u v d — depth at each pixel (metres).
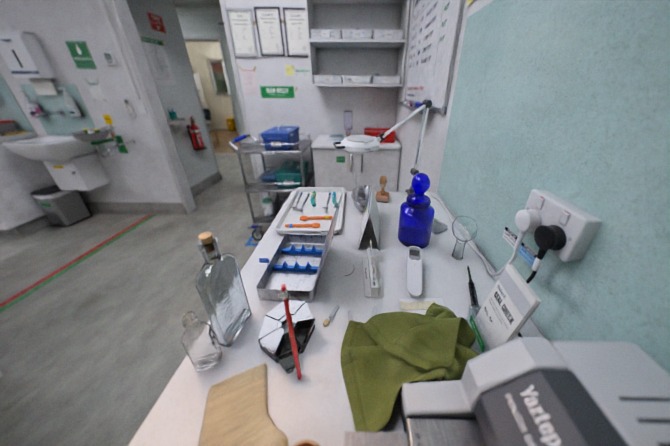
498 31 0.578
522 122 0.491
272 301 0.491
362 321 0.450
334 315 0.462
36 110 2.136
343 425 0.311
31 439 0.955
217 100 7.687
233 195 3.130
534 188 0.456
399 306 0.482
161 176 2.474
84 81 2.081
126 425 0.997
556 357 0.245
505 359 0.259
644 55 0.282
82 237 2.236
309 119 2.199
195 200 2.984
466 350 0.361
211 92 7.582
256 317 0.457
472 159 0.704
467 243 0.678
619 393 0.216
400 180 1.919
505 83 0.548
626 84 0.301
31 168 2.259
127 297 1.603
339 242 0.681
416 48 1.387
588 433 0.191
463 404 0.282
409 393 0.299
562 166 0.394
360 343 0.409
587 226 0.330
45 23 1.897
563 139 0.392
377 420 0.310
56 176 2.240
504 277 0.379
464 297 0.504
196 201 2.958
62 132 2.277
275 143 1.776
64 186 2.286
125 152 2.358
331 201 0.919
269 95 2.109
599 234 0.333
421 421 0.278
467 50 0.742
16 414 1.028
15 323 1.422
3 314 1.477
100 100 2.149
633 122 0.293
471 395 0.275
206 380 0.358
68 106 2.095
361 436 0.265
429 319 0.420
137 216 2.606
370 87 2.072
